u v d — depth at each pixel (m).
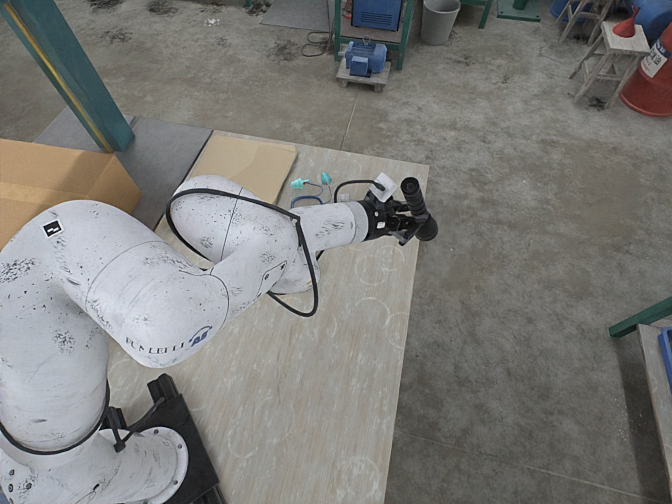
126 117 1.263
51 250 0.289
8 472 0.394
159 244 0.312
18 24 0.837
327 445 0.715
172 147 1.183
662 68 2.157
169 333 0.269
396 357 0.803
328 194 1.047
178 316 0.270
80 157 0.936
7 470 0.395
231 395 0.766
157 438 0.627
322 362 0.799
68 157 0.936
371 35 2.539
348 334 0.831
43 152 0.947
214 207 0.362
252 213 0.360
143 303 0.268
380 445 0.714
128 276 0.278
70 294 0.295
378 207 0.636
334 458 0.704
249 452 0.711
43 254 0.288
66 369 0.301
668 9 2.362
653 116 2.340
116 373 0.792
